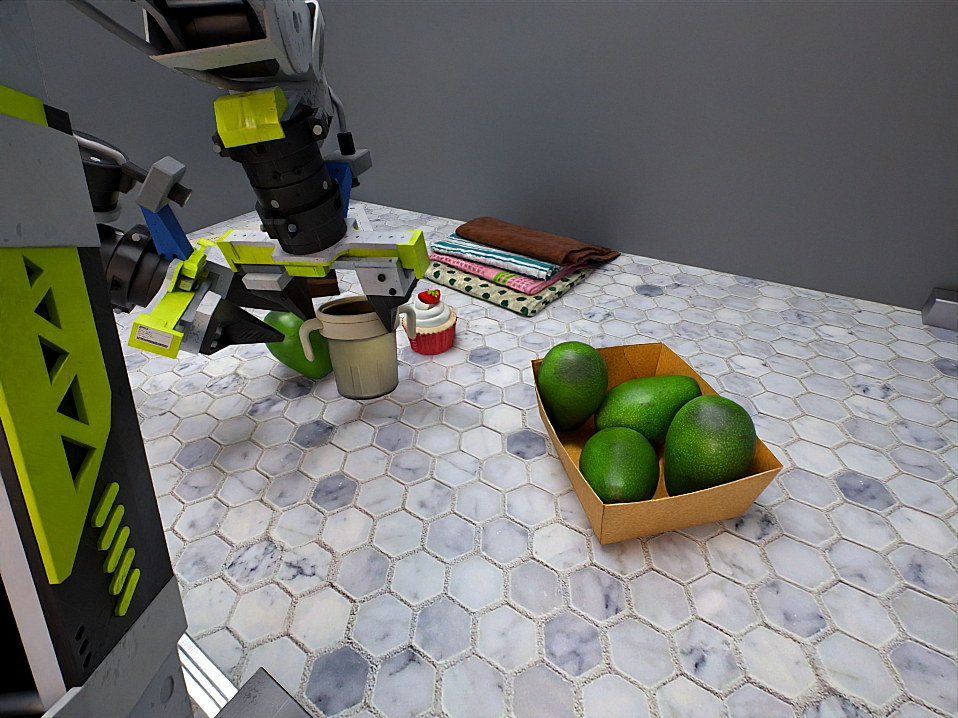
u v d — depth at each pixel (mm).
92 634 110
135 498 127
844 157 606
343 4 907
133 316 732
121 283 397
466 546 388
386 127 992
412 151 984
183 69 284
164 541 138
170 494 447
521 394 539
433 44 844
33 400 97
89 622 109
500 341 628
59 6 758
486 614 344
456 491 434
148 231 406
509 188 899
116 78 843
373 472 457
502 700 300
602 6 673
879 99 562
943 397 503
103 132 851
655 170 739
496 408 522
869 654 311
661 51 660
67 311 108
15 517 97
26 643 103
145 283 401
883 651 312
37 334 99
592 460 379
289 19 290
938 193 573
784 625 328
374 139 1026
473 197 955
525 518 407
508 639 329
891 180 591
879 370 543
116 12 817
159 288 406
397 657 323
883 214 611
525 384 553
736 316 650
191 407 548
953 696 290
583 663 315
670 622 333
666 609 340
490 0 754
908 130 561
